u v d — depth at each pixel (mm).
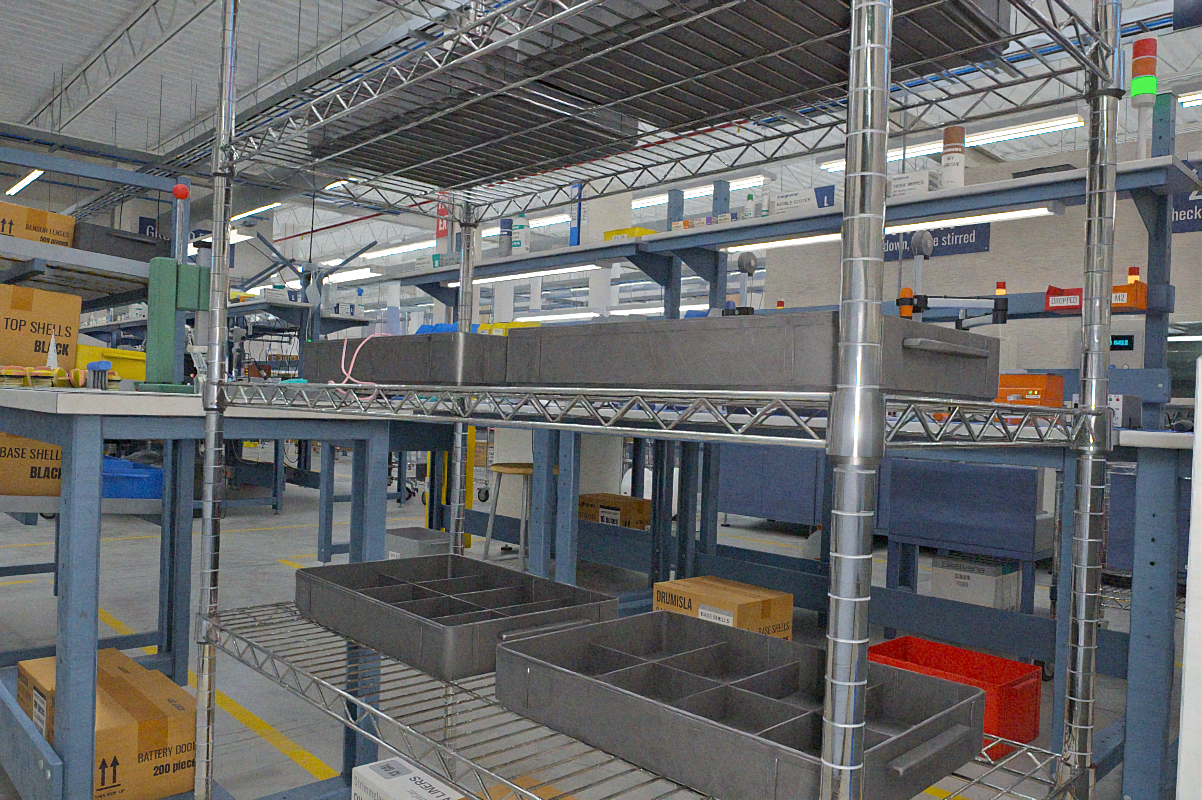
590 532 4069
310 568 1331
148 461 5793
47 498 2504
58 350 2531
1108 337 828
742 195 15210
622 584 4395
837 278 7104
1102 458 828
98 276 2871
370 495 1718
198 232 14322
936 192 2597
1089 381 830
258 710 2449
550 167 1322
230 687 2630
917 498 3429
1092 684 830
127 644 2632
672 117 1073
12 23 8967
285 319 6598
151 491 2728
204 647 1279
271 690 2619
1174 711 2722
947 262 6446
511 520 4483
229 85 1276
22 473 2478
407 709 2508
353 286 16700
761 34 825
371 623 1140
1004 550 3184
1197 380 408
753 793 706
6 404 1593
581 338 860
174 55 9705
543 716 888
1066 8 734
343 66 6084
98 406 1358
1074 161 5828
